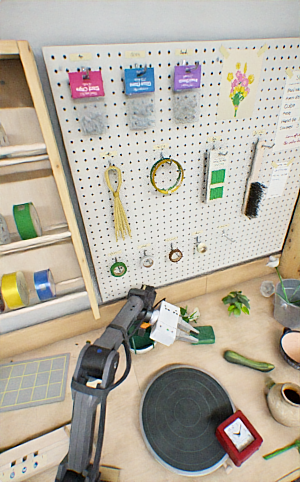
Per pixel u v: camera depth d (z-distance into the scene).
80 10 0.562
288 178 0.998
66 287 0.930
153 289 0.916
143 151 0.742
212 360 0.956
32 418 0.823
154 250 0.957
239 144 0.841
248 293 1.222
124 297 1.086
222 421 0.755
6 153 0.490
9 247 0.591
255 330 1.053
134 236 0.892
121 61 0.608
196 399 0.808
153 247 0.948
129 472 0.702
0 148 0.484
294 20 0.728
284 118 0.846
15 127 0.619
